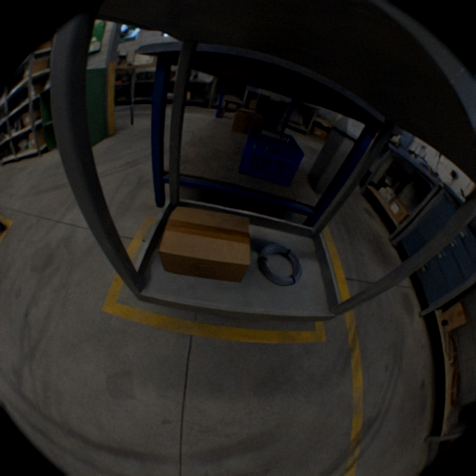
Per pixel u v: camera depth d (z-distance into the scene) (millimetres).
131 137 1393
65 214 645
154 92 400
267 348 573
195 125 1968
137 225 752
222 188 776
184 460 231
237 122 1328
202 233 489
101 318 461
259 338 591
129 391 348
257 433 356
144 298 418
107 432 206
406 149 1529
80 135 98
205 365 486
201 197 993
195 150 948
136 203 836
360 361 593
